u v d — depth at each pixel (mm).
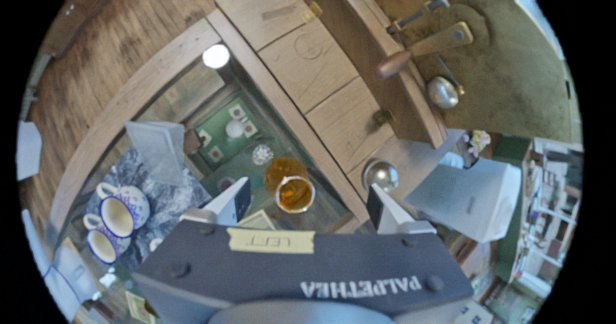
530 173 1434
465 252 1245
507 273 2294
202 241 69
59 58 764
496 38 143
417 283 51
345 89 427
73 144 977
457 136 521
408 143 481
